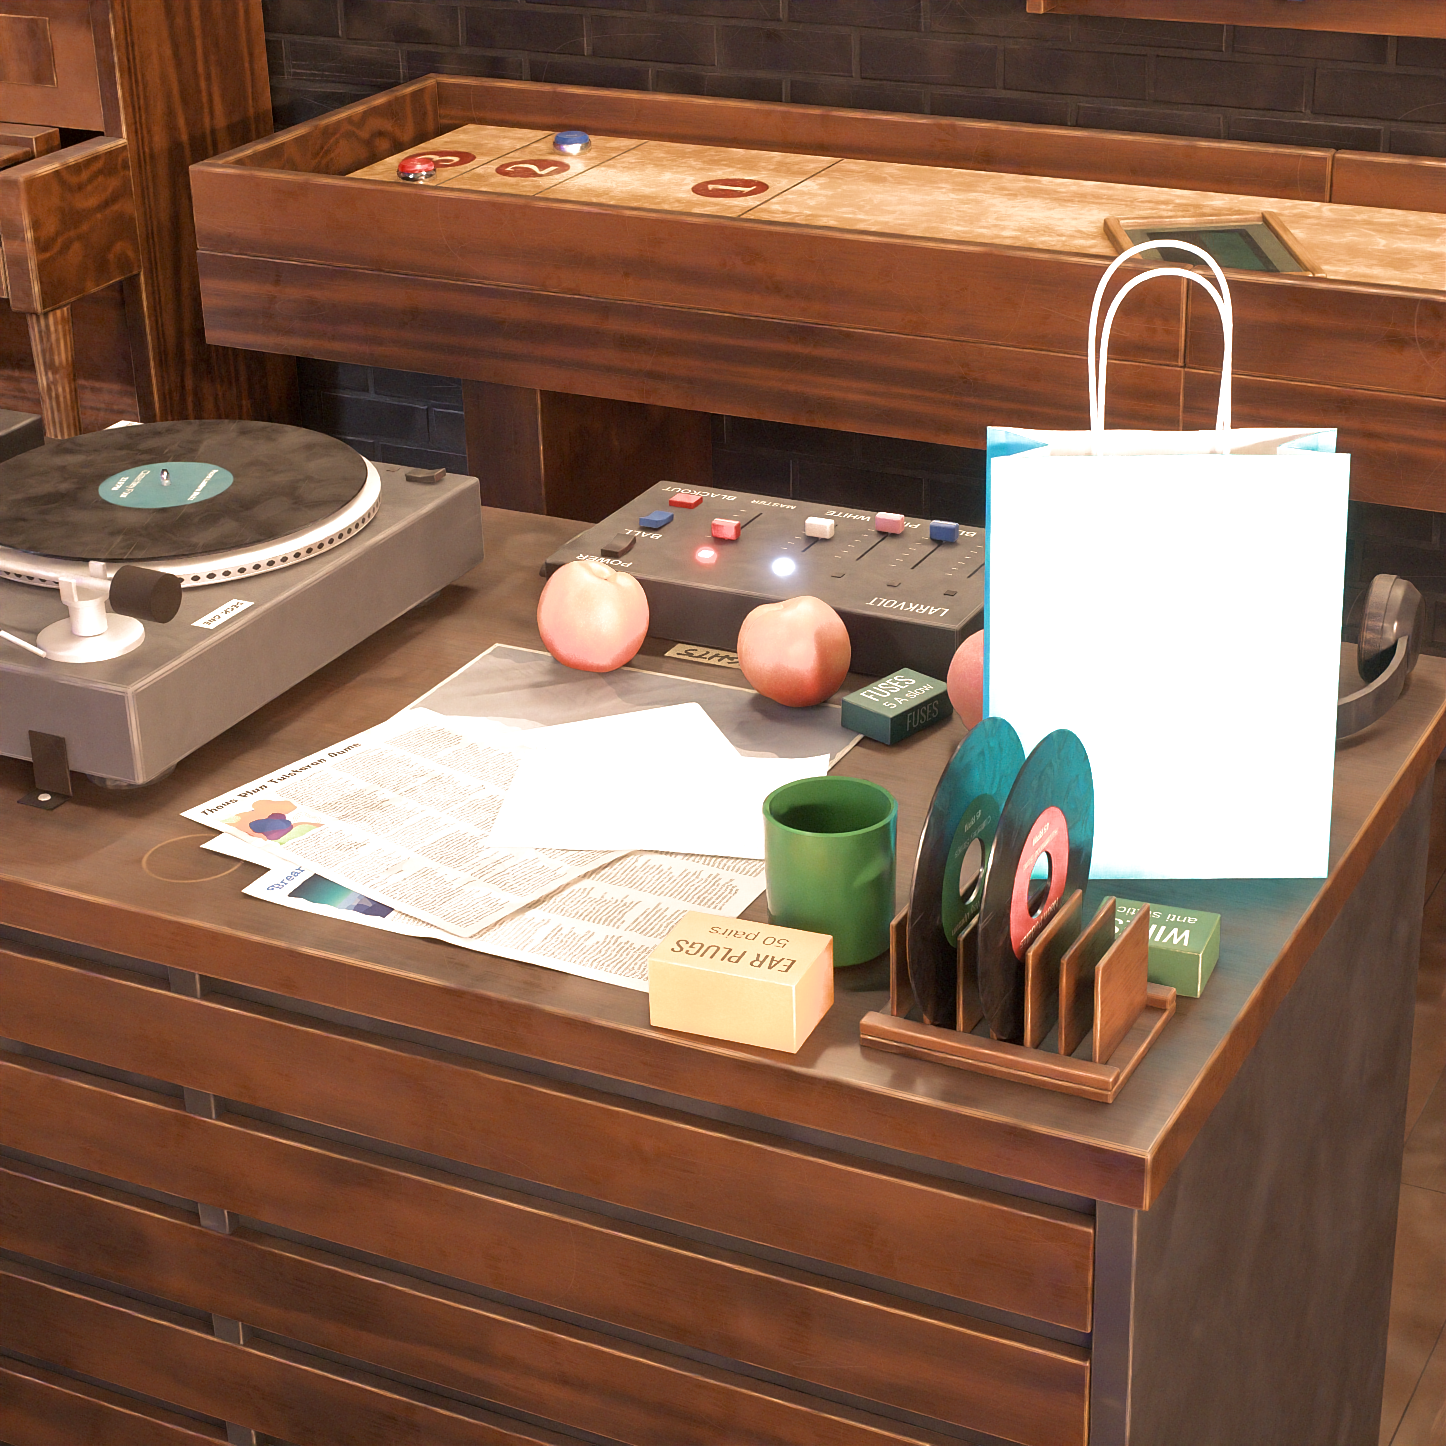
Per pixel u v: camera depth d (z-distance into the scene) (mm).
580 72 4162
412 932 1743
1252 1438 1897
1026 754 1751
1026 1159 1541
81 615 1922
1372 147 3671
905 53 3917
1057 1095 1557
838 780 1715
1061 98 3841
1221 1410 1803
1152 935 1653
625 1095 1700
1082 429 3323
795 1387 1729
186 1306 1962
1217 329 3198
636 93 4079
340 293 3737
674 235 3472
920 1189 1606
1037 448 1705
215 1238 1899
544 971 1697
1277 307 3156
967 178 3763
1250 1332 1839
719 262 3458
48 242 4002
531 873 1802
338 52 4341
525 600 2222
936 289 3339
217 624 1962
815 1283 1676
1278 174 3687
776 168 3842
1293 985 1784
